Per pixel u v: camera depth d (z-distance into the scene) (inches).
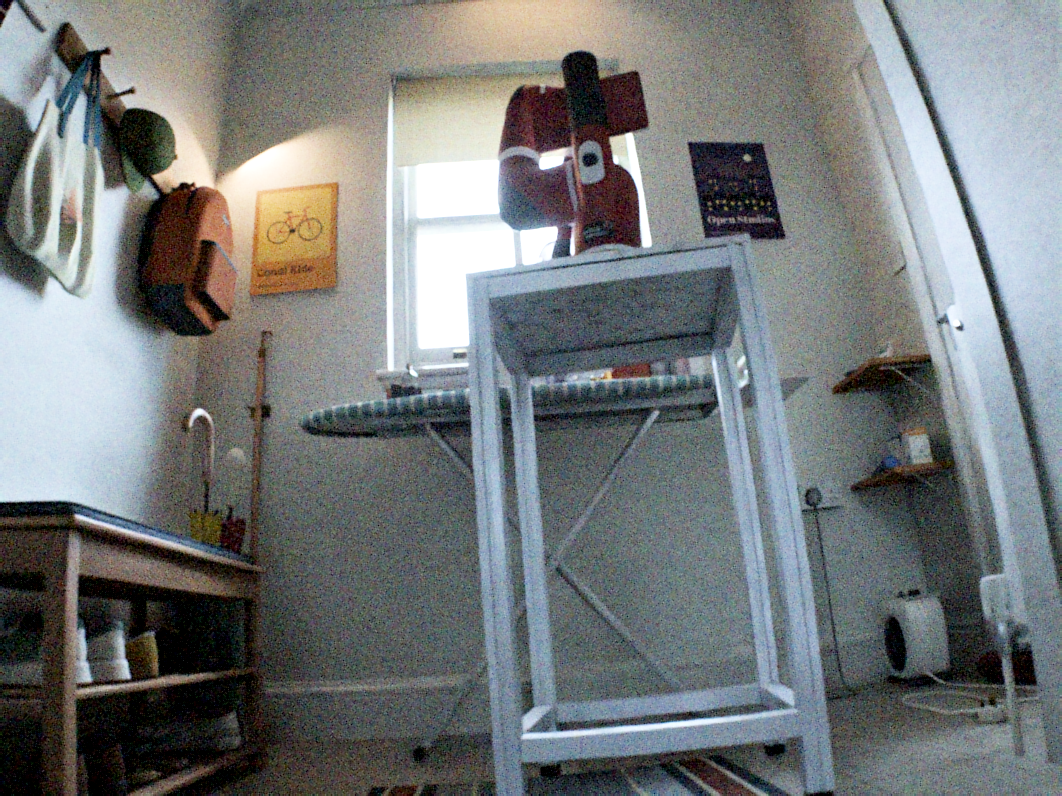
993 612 40.13
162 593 53.32
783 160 103.55
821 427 91.02
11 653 35.22
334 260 95.73
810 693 37.58
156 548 45.12
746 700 51.68
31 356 53.94
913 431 80.99
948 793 33.71
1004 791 31.98
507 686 40.01
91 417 63.35
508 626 41.00
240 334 92.20
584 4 111.79
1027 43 33.05
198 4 91.12
